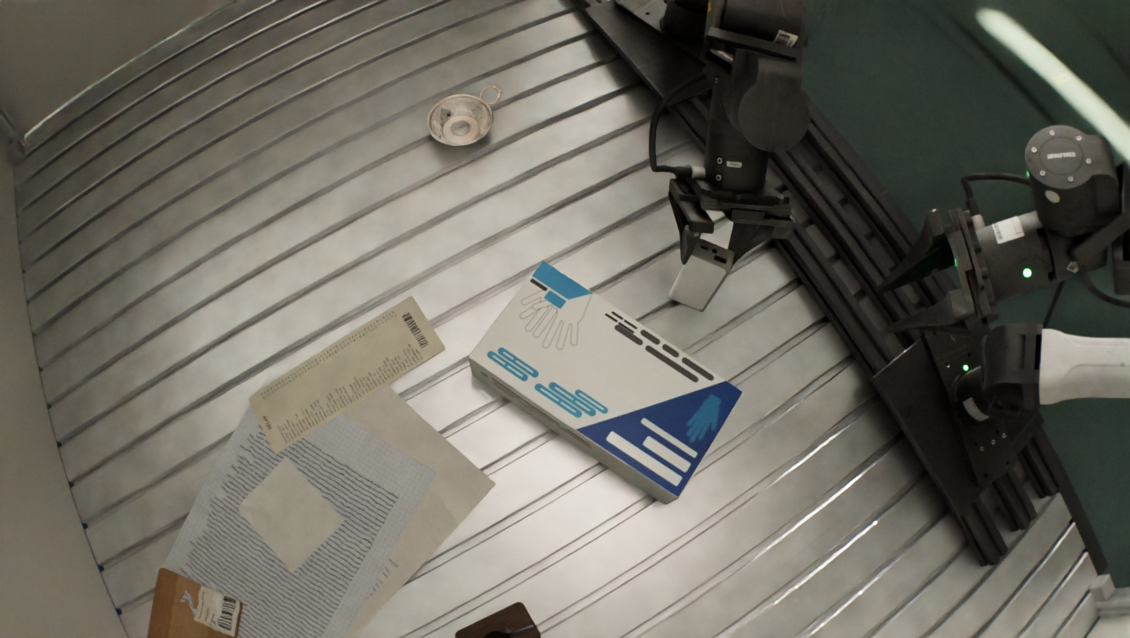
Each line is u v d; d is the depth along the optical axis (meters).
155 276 0.725
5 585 0.402
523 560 0.649
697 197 0.604
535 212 0.783
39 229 0.736
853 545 0.671
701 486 0.686
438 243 0.762
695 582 0.651
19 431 0.559
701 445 0.641
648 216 0.792
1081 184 0.327
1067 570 0.663
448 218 0.775
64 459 0.634
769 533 0.672
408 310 0.731
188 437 0.662
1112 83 2.110
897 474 0.701
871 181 0.842
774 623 0.638
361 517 0.649
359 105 0.825
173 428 0.664
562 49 0.876
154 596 0.592
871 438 0.715
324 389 0.693
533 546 0.655
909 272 0.501
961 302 0.415
